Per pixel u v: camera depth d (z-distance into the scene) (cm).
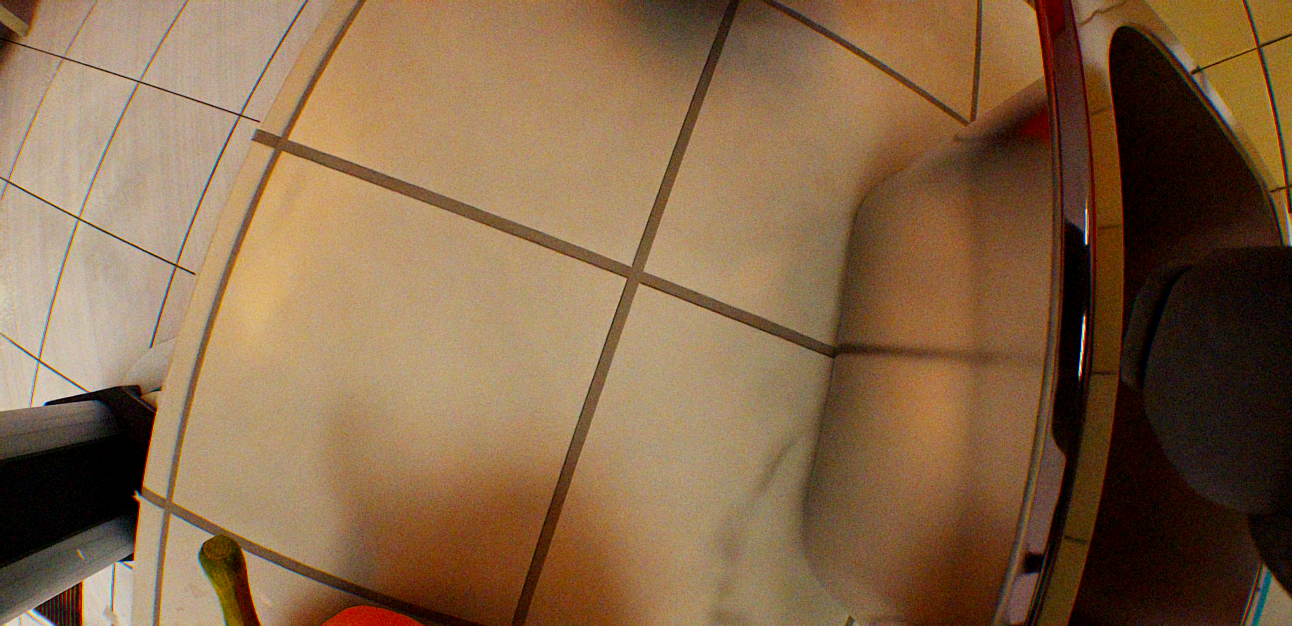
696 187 14.7
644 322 14.1
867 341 12.6
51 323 68.4
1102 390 5.2
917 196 11.4
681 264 14.5
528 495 13.1
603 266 13.9
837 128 16.1
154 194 77.3
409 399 12.4
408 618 10.5
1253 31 23.9
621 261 14.0
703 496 14.3
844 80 16.3
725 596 14.3
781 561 14.8
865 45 16.7
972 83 18.2
